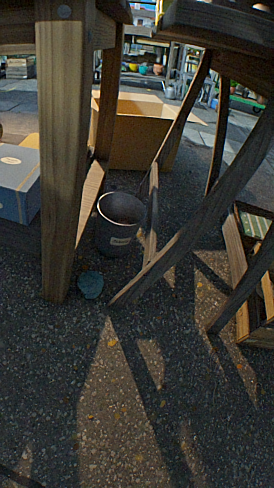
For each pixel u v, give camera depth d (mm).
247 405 316
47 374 511
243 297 398
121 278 742
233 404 335
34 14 267
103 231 751
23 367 529
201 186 1138
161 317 607
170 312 616
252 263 355
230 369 420
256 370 385
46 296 674
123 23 646
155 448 309
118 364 514
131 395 438
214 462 230
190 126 1897
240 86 4267
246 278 369
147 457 294
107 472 283
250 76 311
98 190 795
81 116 313
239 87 4309
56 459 325
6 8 275
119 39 655
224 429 290
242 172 276
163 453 292
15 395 466
